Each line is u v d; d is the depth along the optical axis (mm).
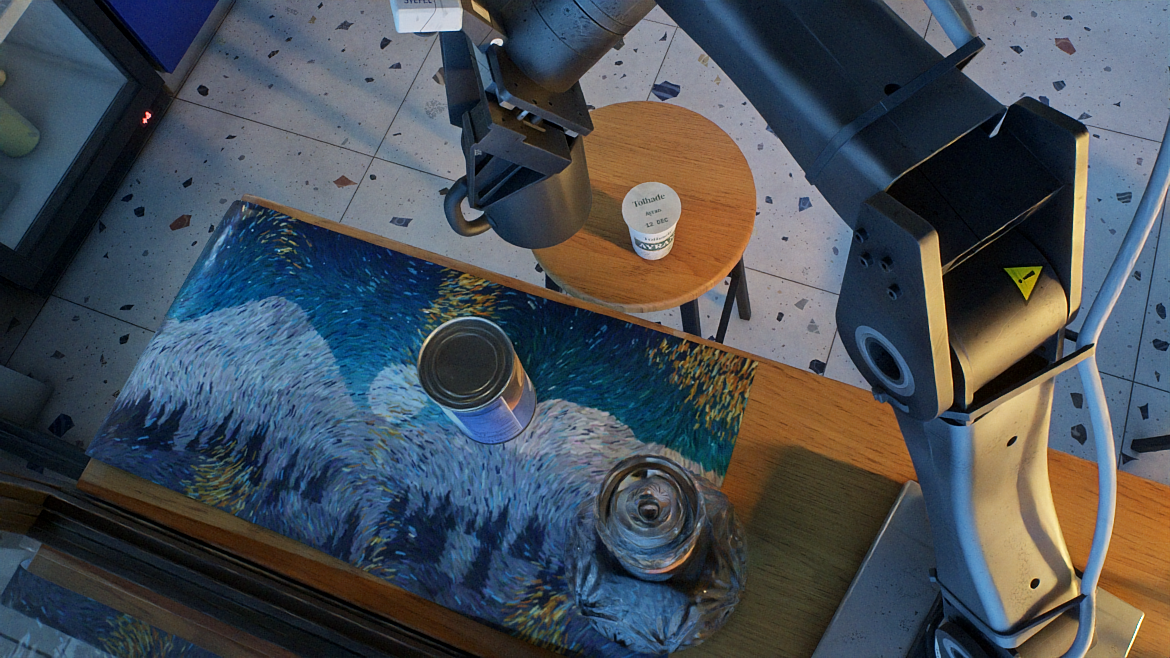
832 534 682
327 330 785
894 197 321
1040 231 344
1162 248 1855
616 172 1180
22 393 1884
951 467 402
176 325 796
